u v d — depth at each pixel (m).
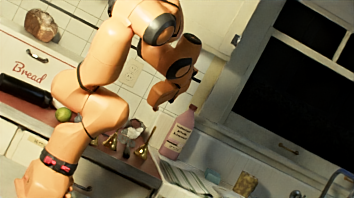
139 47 2.406
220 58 3.164
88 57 2.053
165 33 1.989
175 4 2.081
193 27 2.795
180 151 3.031
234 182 3.201
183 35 2.419
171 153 3.014
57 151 2.148
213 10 2.803
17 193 2.095
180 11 2.114
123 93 3.116
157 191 2.552
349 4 3.226
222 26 2.820
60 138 2.147
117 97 2.159
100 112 2.130
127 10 2.005
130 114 3.138
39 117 2.494
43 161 2.147
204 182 2.940
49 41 2.931
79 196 2.399
